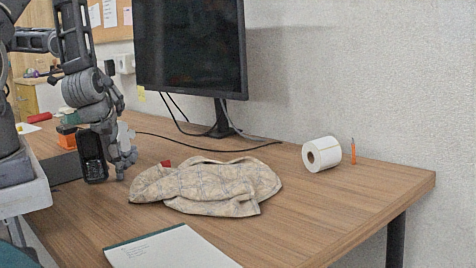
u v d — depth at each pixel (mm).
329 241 640
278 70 1174
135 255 640
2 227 2538
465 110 792
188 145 1225
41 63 2216
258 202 798
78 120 1701
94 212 832
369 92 967
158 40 1248
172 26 1179
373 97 962
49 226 778
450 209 864
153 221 773
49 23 2504
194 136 1325
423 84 855
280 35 1136
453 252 875
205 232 714
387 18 881
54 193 954
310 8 1036
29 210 624
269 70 1200
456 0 747
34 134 1623
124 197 898
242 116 1338
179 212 802
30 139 1543
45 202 638
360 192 798
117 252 652
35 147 1410
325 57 1040
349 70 995
